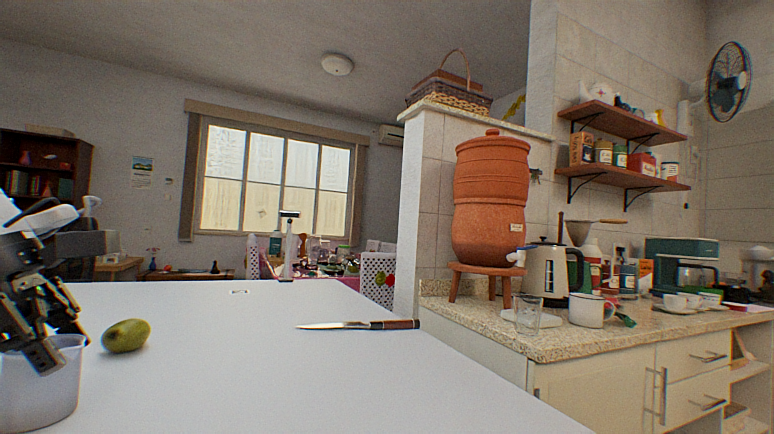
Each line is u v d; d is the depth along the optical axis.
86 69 3.381
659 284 1.509
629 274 1.419
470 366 0.594
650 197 1.749
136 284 1.100
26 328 0.322
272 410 0.414
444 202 1.126
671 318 0.981
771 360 1.297
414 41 2.719
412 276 1.085
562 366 0.682
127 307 0.824
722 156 1.932
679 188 1.536
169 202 3.708
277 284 1.265
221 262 3.947
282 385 0.479
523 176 0.908
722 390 1.044
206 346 0.606
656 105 1.779
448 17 2.390
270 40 2.844
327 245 4.549
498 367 0.728
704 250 1.395
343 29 2.618
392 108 4.243
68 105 3.317
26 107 3.177
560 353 0.649
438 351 0.659
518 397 0.489
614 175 1.342
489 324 0.781
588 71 1.501
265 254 3.196
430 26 2.508
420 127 1.111
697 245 1.382
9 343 0.312
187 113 3.789
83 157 3.215
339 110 4.441
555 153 1.394
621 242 1.621
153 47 3.093
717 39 1.995
